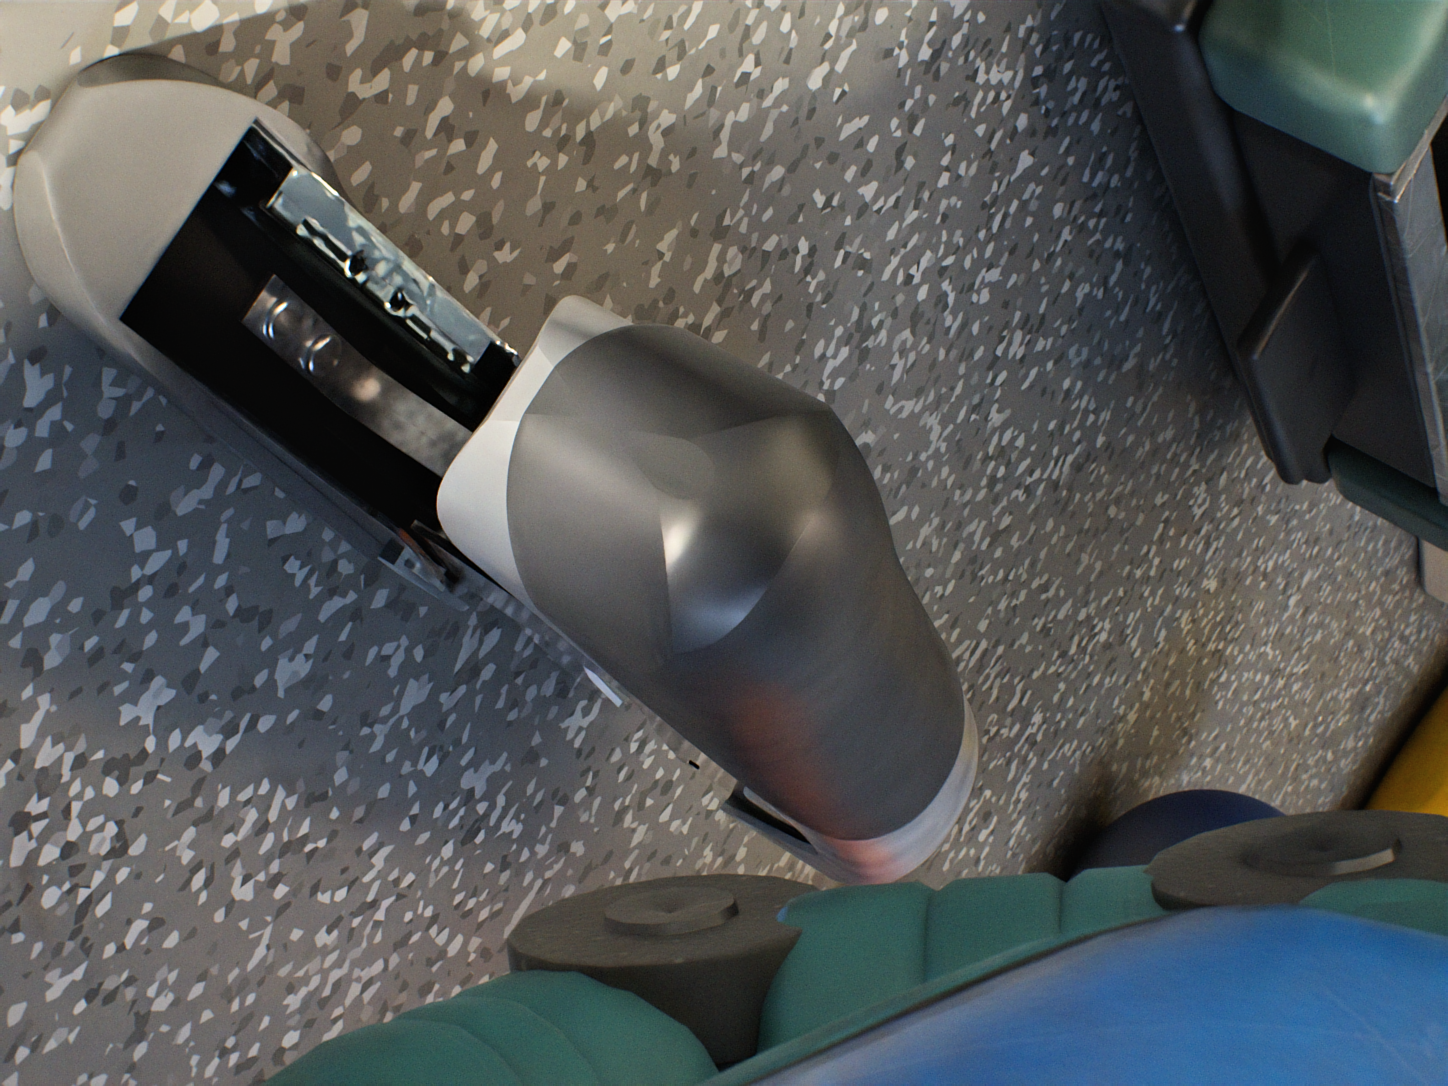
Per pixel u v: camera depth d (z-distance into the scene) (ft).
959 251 1.382
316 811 1.129
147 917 1.062
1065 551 1.701
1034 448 1.582
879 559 0.789
